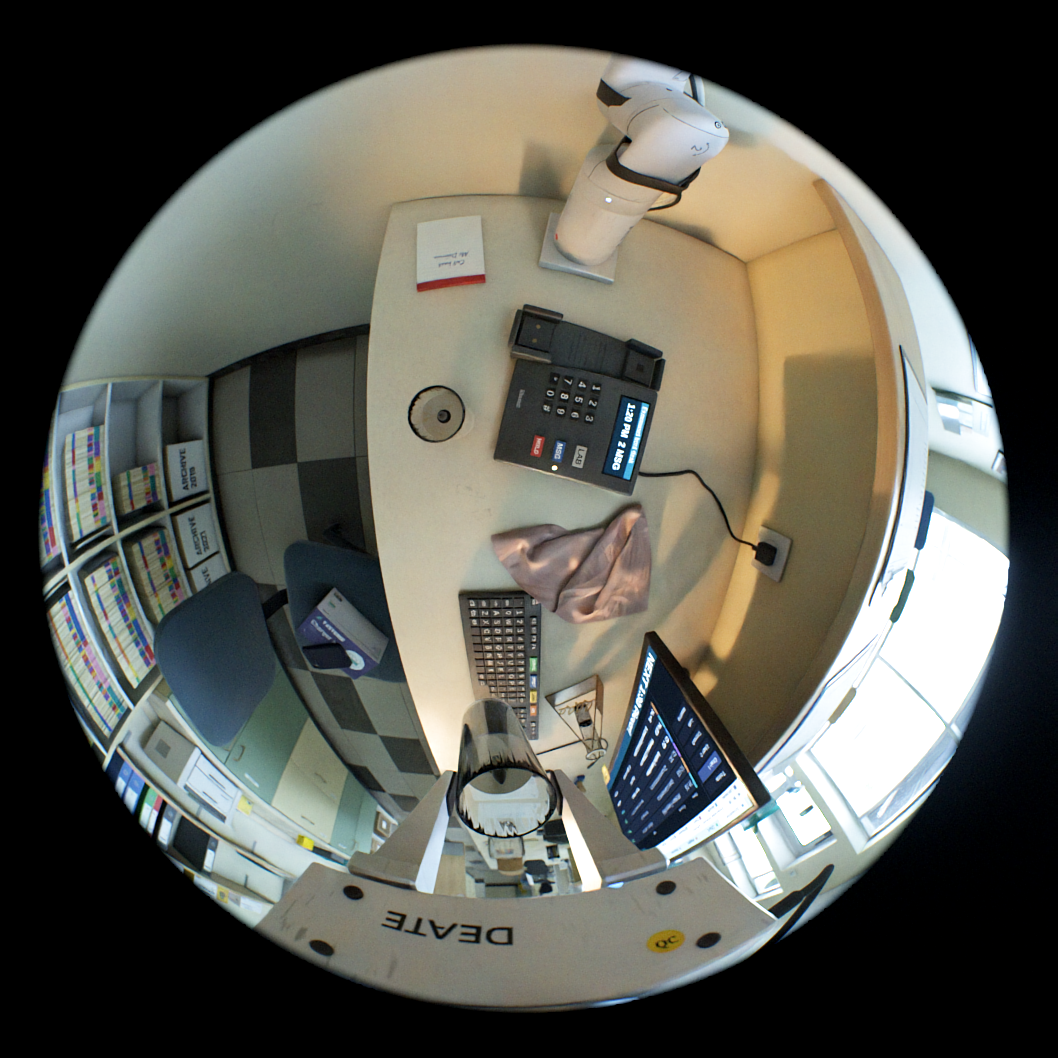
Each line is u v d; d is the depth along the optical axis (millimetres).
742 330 385
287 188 114
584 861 65
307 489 1086
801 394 326
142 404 427
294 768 1035
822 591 310
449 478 427
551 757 686
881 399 127
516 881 5530
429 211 277
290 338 753
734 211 197
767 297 323
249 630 516
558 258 319
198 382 704
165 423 660
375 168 157
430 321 351
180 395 708
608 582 487
